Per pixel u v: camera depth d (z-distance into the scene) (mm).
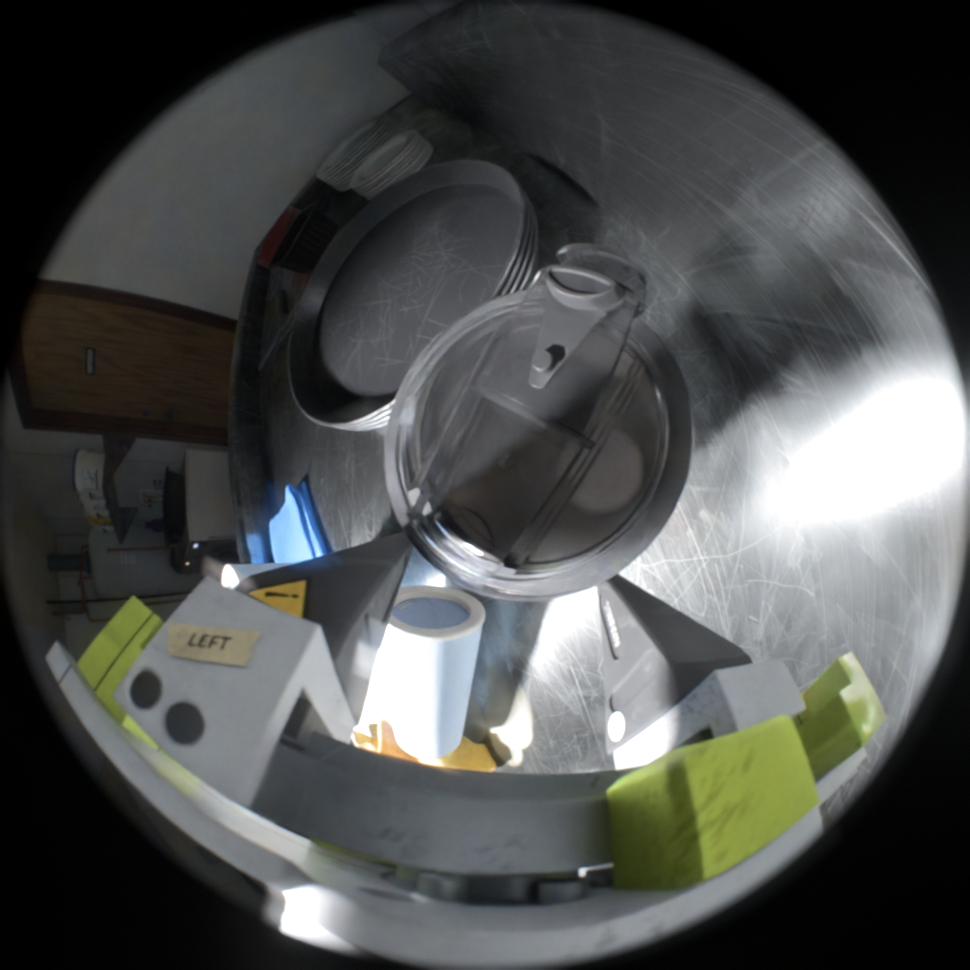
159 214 295
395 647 207
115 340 551
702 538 186
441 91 222
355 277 354
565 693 229
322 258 354
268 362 529
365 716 362
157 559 1626
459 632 208
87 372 514
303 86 201
